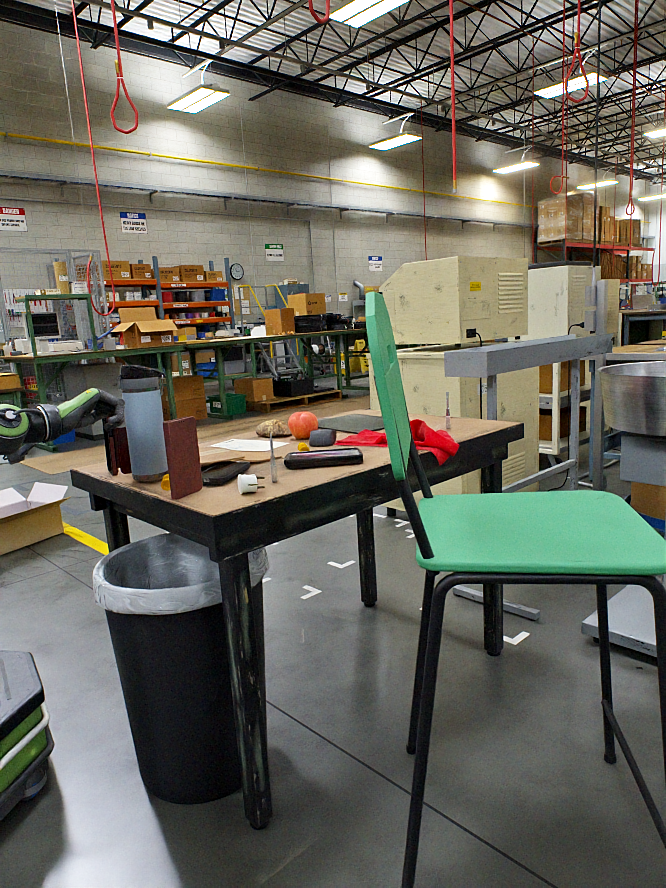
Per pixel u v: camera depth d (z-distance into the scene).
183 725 1.358
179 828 1.351
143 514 1.458
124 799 1.445
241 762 1.315
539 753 1.506
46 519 3.322
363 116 14.965
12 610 2.486
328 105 14.198
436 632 1.021
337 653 2.013
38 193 10.243
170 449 1.215
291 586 2.541
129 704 1.406
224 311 12.876
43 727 1.460
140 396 1.335
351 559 2.783
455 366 2.008
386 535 3.056
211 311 12.686
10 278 10.091
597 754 1.490
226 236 12.741
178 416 7.027
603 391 1.856
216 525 1.121
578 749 1.511
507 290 3.067
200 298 11.808
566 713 1.646
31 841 1.341
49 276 10.428
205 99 11.023
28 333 5.609
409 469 1.477
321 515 1.349
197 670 1.331
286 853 1.270
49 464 5.236
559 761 1.476
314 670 1.924
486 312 2.961
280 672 1.925
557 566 0.968
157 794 1.433
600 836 1.262
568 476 3.885
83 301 9.541
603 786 1.391
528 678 1.811
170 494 1.280
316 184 14.201
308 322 7.857
